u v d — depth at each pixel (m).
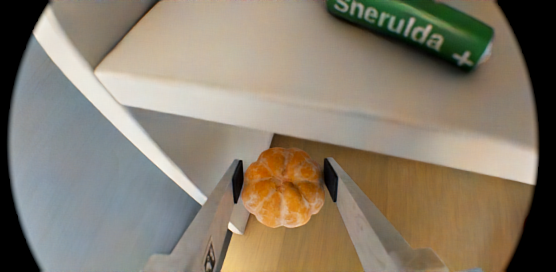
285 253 0.344
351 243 0.347
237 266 0.337
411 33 0.060
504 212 0.351
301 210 0.144
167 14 0.083
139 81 0.067
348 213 0.118
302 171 0.152
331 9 0.072
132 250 0.276
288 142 0.444
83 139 0.186
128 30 0.080
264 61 0.066
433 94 0.058
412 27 0.059
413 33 0.060
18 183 0.131
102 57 0.072
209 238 0.090
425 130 0.054
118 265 0.253
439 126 0.053
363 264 0.095
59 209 0.171
